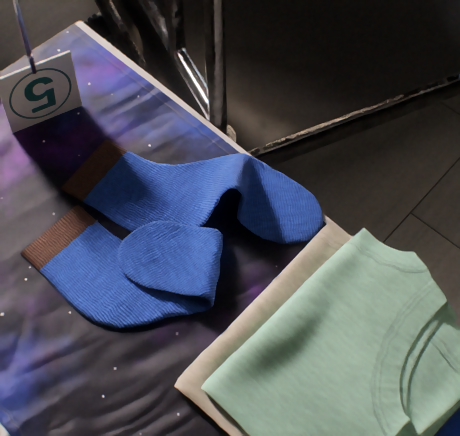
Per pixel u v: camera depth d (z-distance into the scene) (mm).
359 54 1495
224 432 639
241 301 705
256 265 725
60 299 706
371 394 639
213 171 774
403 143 1748
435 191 1677
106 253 728
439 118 1789
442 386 651
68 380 664
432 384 651
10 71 860
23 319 695
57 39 886
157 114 823
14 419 644
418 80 1459
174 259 721
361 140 1752
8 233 745
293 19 1548
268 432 621
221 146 800
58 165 788
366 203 1660
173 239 732
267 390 641
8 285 714
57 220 752
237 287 713
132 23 1544
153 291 707
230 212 757
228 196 767
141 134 809
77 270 719
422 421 631
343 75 1464
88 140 805
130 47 1510
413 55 1495
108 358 675
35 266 723
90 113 825
